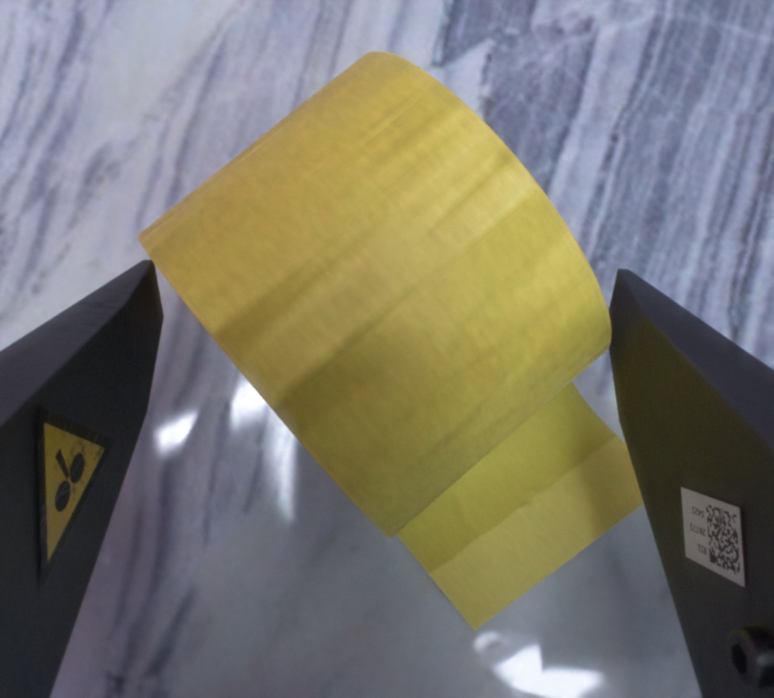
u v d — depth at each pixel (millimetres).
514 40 167
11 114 162
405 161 105
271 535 154
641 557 156
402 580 154
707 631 100
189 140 163
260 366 101
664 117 166
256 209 107
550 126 165
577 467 155
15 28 164
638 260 162
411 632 153
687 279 162
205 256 106
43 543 95
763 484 86
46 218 160
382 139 107
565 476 155
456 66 166
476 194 104
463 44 166
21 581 92
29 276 159
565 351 115
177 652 151
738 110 166
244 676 151
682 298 162
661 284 162
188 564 153
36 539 94
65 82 163
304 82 165
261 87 164
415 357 104
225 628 152
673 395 104
